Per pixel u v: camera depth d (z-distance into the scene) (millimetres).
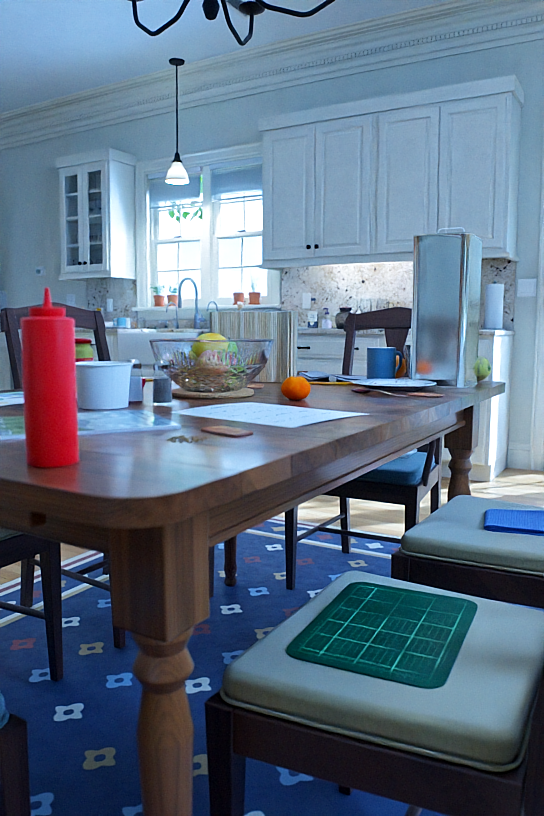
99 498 574
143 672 719
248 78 5046
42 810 1207
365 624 974
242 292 5296
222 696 848
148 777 735
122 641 1860
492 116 3919
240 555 2650
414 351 1734
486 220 4001
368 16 4256
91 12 4193
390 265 4672
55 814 1198
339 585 1132
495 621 987
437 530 1447
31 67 5086
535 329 4244
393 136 4236
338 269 4877
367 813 1211
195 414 1131
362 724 764
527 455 4335
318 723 786
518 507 1635
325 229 4550
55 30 4445
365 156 4345
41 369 676
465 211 4059
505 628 963
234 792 849
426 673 831
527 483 3939
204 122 5359
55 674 1668
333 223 4515
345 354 2567
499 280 4305
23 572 2088
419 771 731
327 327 4888
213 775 852
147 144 5679
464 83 3974
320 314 4991
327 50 4667
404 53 4454
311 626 967
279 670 845
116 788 1275
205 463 718
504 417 4229
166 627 686
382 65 4547
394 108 4212
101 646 1869
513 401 4362
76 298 6301
